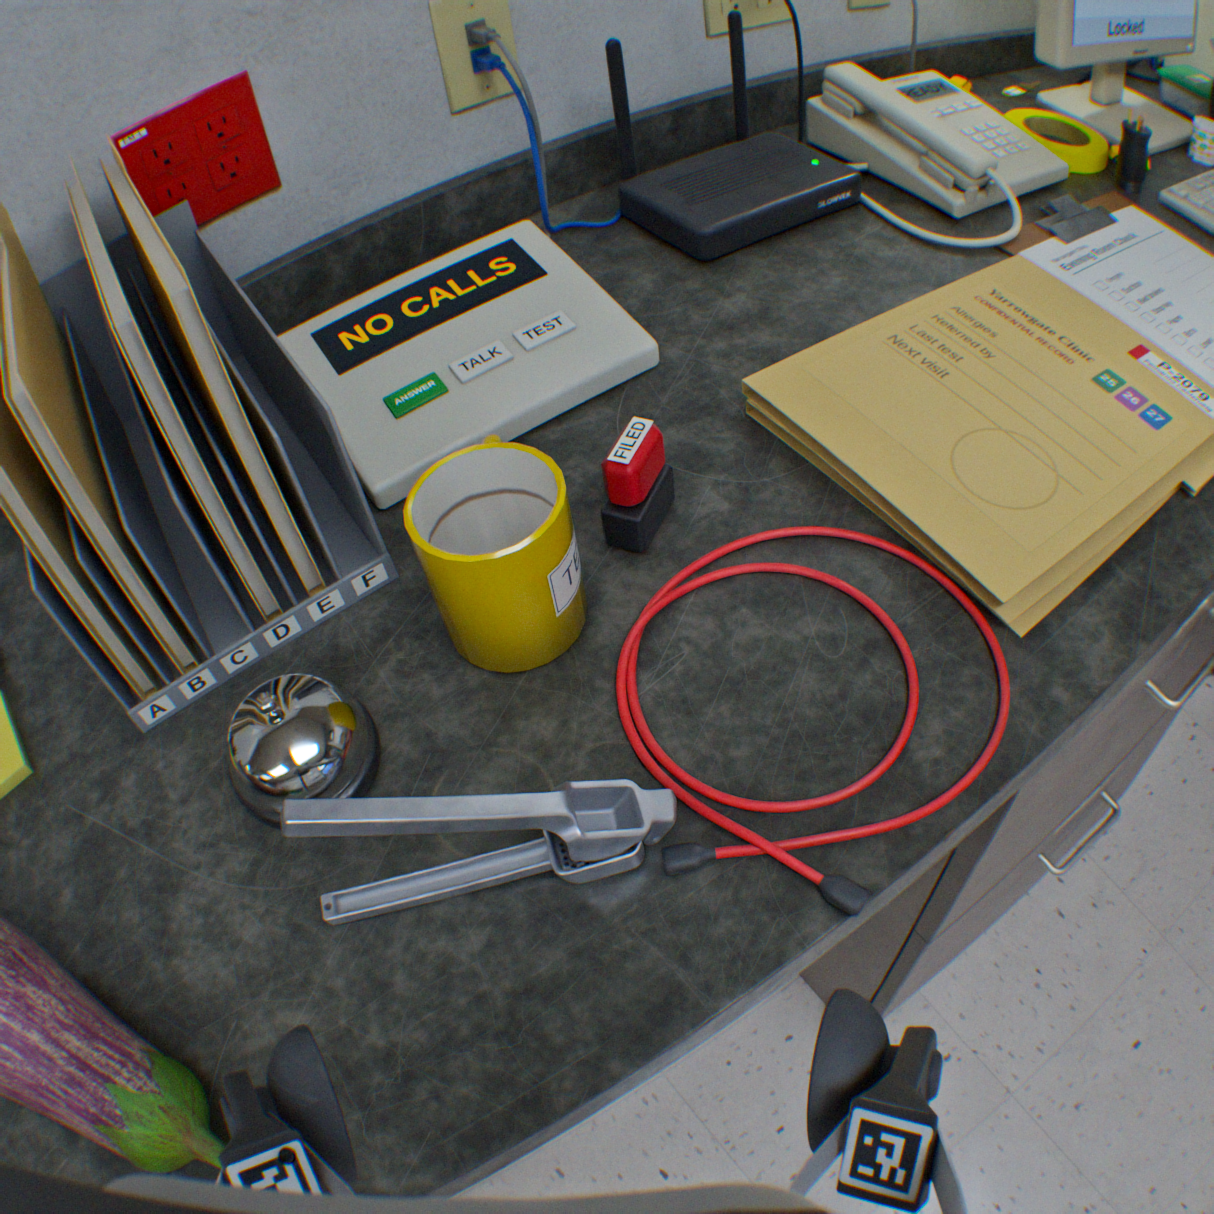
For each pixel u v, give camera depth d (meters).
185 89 0.568
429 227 0.768
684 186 0.758
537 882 0.447
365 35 0.623
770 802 0.453
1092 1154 0.899
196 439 0.674
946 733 0.469
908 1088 0.162
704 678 0.505
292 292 0.733
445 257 0.682
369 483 0.590
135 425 0.700
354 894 0.446
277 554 0.589
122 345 0.389
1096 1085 0.955
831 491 0.575
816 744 0.475
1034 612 0.505
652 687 0.506
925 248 0.734
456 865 0.446
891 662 0.498
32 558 0.438
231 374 0.519
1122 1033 0.989
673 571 0.550
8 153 0.507
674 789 0.463
